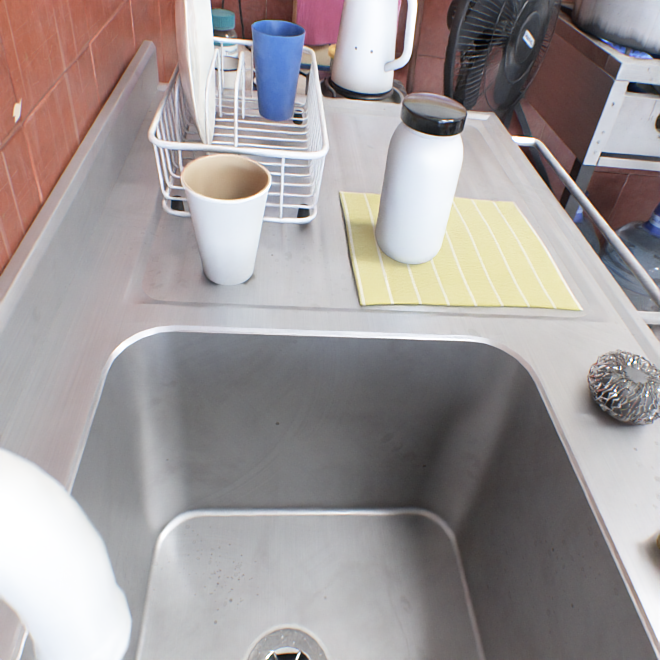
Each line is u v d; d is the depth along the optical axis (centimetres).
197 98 67.4
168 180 65.0
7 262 41.3
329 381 51.8
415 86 177.0
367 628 54.2
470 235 64.0
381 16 98.5
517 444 49.8
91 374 41.9
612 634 35.7
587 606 38.4
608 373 44.0
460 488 59.8
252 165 51.1
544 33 127.5
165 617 52.8
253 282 53.4
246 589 55.6
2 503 10.0
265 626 53.2
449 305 53.9
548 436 44.8
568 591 40.7
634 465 41.5
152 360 47.7
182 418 52.8
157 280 51.6
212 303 50.0
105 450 42.1
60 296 47.0
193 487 58.8
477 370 52.3
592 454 41.8
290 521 61.5
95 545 12.0
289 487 60.2
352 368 51.1
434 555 60.5
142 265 52.7
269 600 55.0
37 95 45.7
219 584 55.6
